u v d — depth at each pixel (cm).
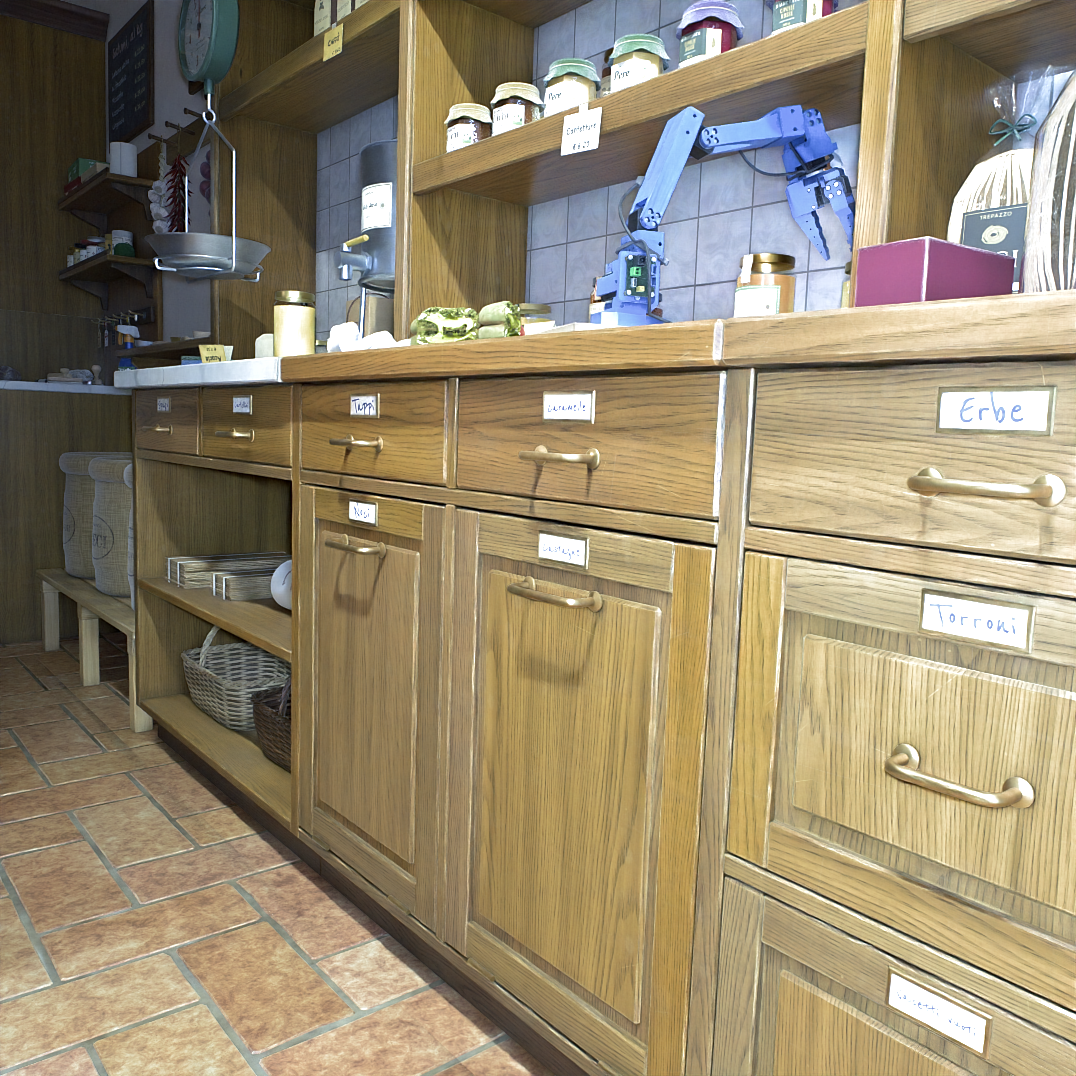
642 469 91.9
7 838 173.7
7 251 367.4
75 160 379.2
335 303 234.9
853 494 74.1
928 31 88.1
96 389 328.1
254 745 197.4
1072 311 58.3
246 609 191.0
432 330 126.6
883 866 74.1
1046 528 62.9
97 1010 124.4
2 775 203.8
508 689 111.0
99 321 382.7
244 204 228.5
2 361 370.7
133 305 360.3
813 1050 79.8
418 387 122.7
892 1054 73.9
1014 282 87.2
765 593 81.2
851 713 75.5
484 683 115.8
